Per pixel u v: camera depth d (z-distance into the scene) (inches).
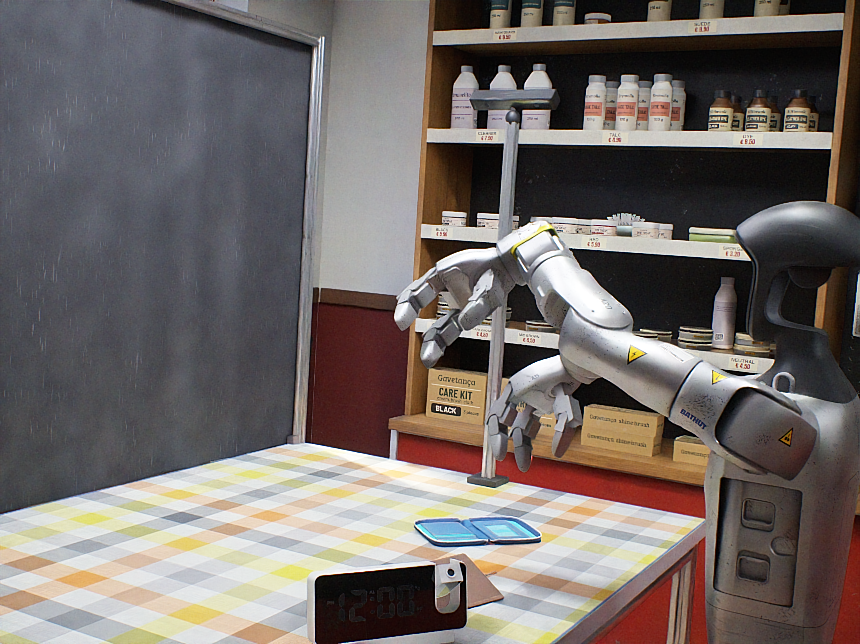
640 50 102.42
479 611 51.94
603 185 106.05
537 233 47.71
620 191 105.17
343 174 123.49
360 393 123.87
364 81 121.31
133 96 69.03
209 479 74.15
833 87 94.50
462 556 55.48
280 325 85.33
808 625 41.33
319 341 126.52
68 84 64.24
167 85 71.57
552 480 97.56
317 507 68.72
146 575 54.07
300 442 87.53
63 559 55.70
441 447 103.47
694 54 100.69
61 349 65.84
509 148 75.59
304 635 47.61
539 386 54.43
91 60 65.60
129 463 72.01
